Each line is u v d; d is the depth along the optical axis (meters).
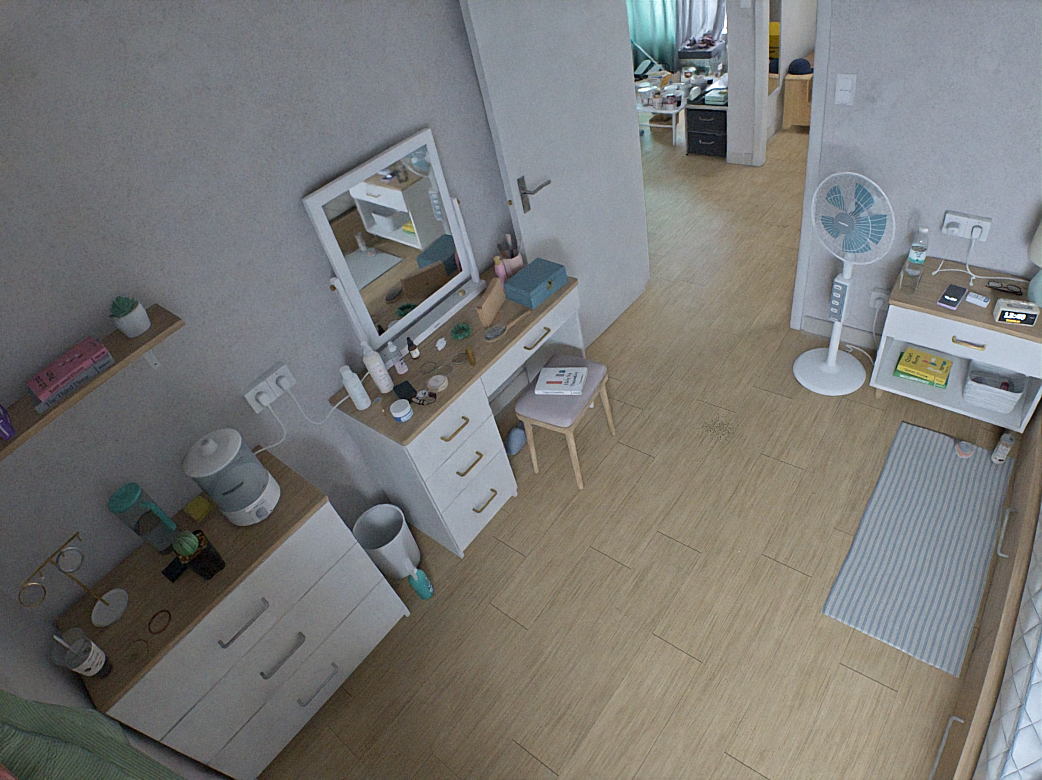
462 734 1.829
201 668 1.490
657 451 2.523
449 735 1.834
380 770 1.787
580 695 1.849
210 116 1.474
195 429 1.725
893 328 2.167
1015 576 1.539
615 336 3.166
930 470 2.155
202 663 1.488
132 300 1.377
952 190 2.040
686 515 2.261
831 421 2.442
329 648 1.868
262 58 1.526
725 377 2.766
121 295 1.444
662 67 6.207
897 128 2.034
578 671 1.909
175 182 1.462
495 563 2.280
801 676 1.740
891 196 2.210
